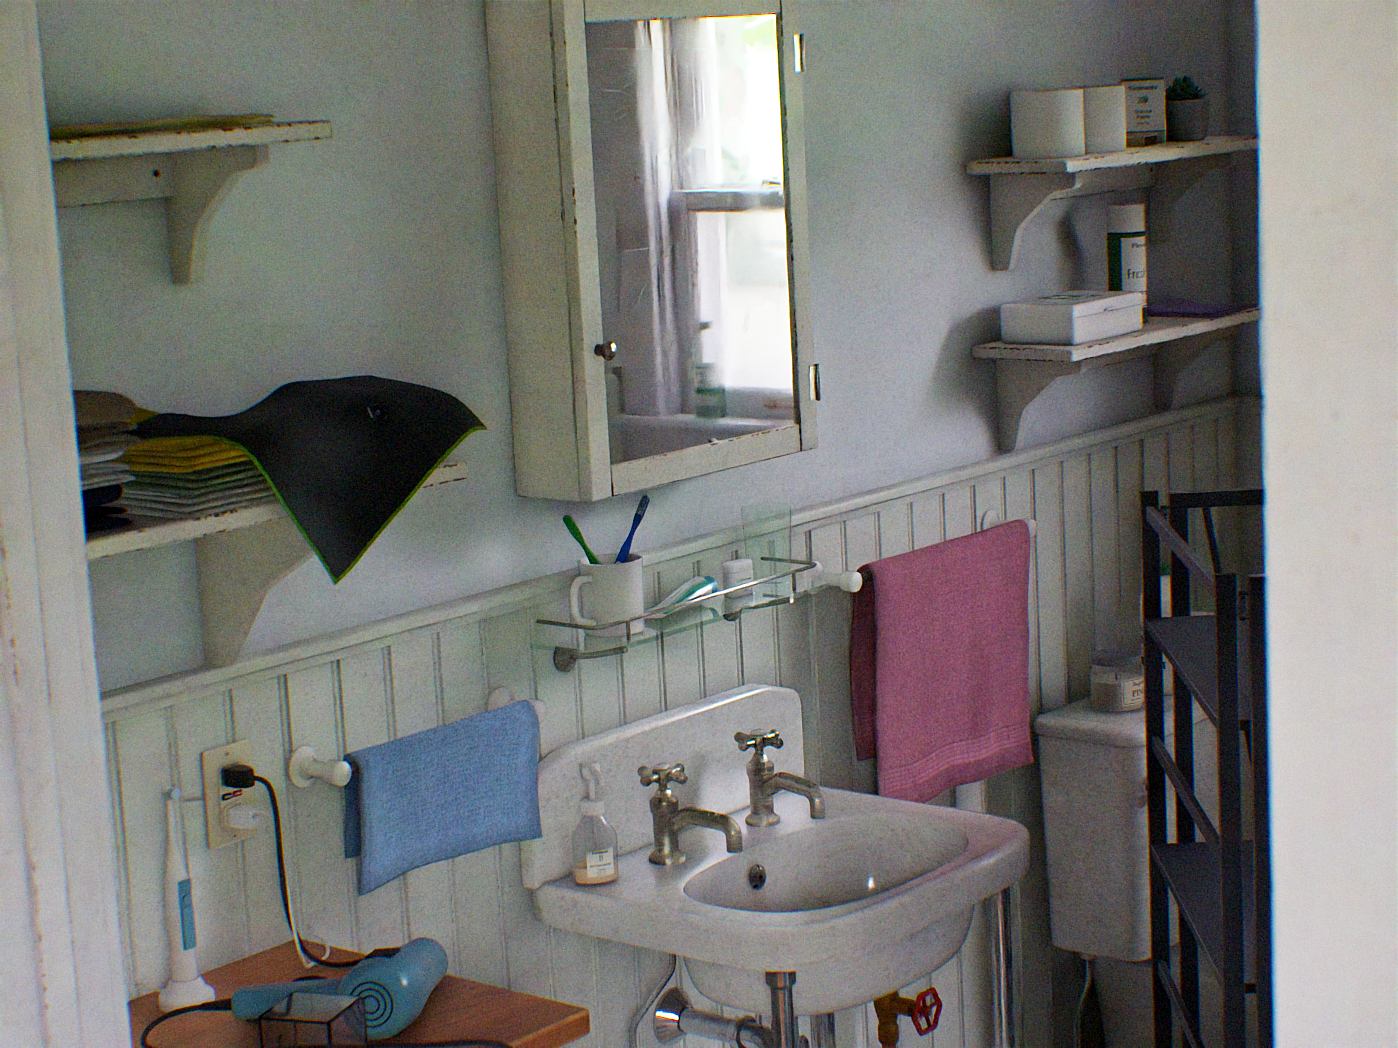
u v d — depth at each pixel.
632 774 3.654
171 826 2.999
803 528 3.947
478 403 3.451
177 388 3.084
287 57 3.174
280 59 3.167
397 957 2.891
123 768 3.047
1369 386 1.227
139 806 3.068
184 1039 2.927
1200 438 4.806
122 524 2.634
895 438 4.134
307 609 3.255
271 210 3.171
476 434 3.452
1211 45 4.767
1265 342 1.256
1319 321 1.237
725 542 3.795
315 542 2.753
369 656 3.321
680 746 3.726
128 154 2.786
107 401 2.612
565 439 3.441
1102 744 4.323
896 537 4.134
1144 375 4.670
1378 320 1.219
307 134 2.965
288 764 3.230
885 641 3.974
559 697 3.585
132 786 3.059
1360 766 1.260
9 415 2.008
